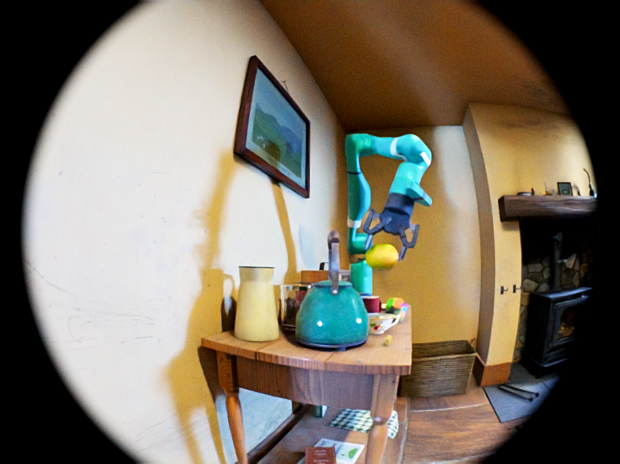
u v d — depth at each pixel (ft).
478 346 5.564
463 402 4.004
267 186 3.388
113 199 1.371
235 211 2.733
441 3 2.575
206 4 1.899
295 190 4.082
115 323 1.301
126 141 1.432
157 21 1.379
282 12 3.315
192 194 2.132
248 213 2.965
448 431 3.081
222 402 2.188
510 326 4.503
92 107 1.085
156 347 1.607
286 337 2.243
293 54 4.295
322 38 4.046
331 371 1.585
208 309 2.243
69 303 0.977
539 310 4.364
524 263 5.552
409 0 2.731
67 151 0.967
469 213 6.467
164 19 1.445
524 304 5.330
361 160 7.790
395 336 2.170
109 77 1.147
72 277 1.031
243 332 2.069
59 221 0.957
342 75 5.239
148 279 1.643
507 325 4.542
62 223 0.980
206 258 2.281
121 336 1.326
